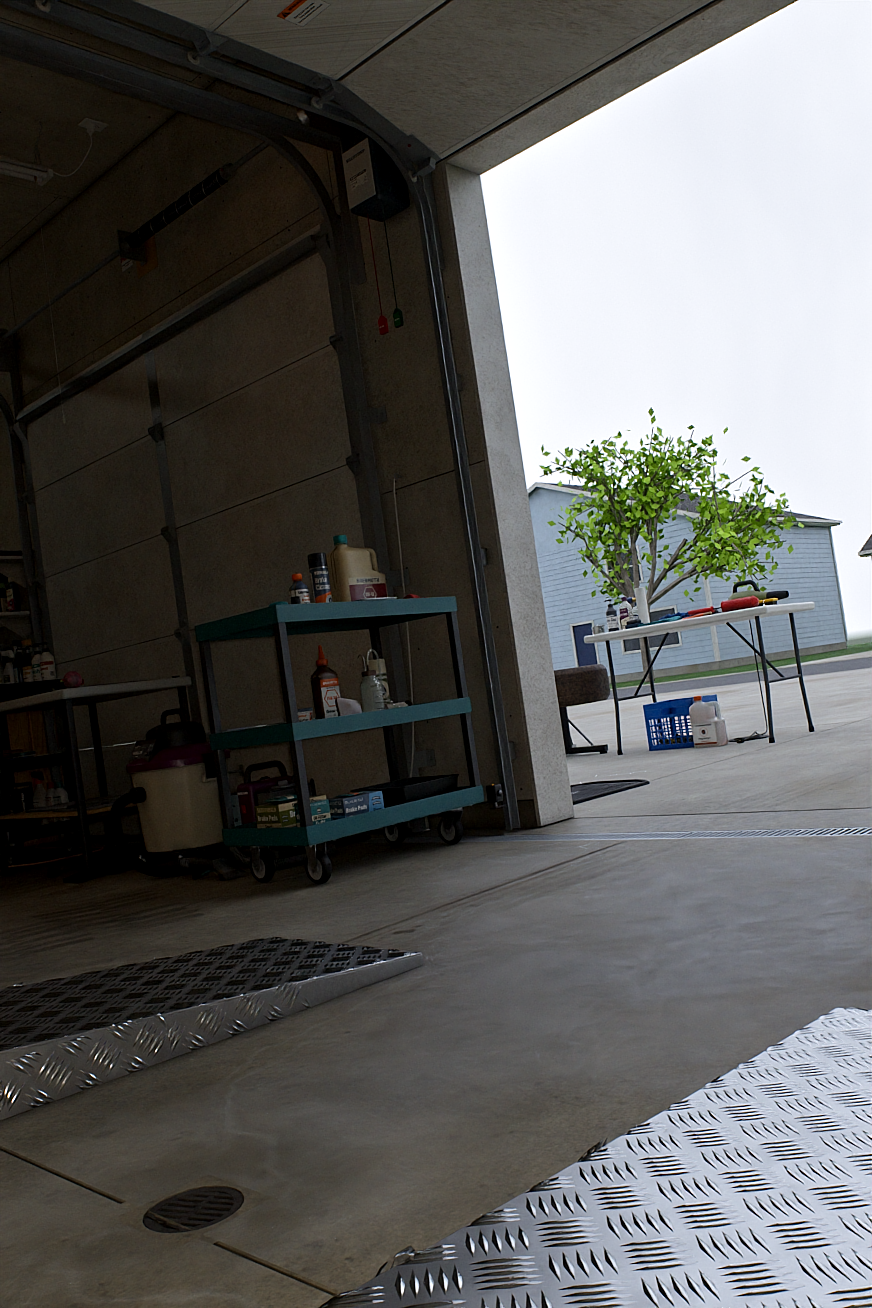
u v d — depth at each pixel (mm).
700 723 6307
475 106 3589
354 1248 1040
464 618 4058
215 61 3322
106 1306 988
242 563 4865
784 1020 1512
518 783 3939
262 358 4667
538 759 3916
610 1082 1379
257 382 4700
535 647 3982
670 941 2040
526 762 3907
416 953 2124
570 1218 865
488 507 3939
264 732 3320
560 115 3731
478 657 4025
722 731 6261
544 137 3872
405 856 3649
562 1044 1551
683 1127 1052
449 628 3796
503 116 3618
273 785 3947
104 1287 1024
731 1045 1446
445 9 3221
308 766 4655
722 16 3253
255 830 3388
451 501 4059
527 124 3763
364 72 3491
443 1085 1454
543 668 4001
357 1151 1273
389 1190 1158
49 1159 1371
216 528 4978
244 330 4737
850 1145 961
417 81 3507
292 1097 1487
